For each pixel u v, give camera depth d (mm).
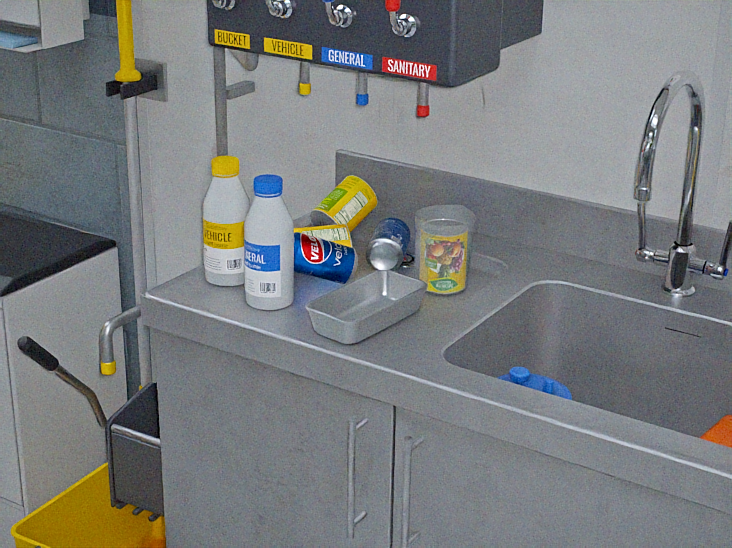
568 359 2130
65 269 2707
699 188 2052
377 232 2194
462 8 1829
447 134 2283
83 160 2836
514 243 2250
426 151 2319
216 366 2015
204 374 2036
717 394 2000
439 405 1765
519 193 2219
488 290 2059
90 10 2679
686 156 1977
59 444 2806
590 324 2089
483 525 1819
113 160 2785
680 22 1985
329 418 1917
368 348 1860
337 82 2378
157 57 2605
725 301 2031
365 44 1918
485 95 2215
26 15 2534
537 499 1751
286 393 1950
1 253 2705
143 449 2497
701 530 1624
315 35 1963
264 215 1922
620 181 2127
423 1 1840
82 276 2751
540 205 2204
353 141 2401
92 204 2866
